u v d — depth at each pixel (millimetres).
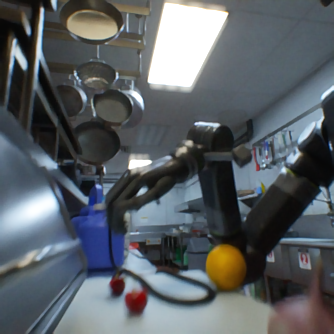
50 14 2113
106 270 890
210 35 2387
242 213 4450
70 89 2162
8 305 205
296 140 3260
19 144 494
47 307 276
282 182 590
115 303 341
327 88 2802
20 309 219
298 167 558
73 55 2605
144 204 363
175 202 8349
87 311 311
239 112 4000
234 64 2817
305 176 563
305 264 2017
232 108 3856
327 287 1809
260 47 2565
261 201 607
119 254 936
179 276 477
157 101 3569
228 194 515
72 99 2184
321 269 177
